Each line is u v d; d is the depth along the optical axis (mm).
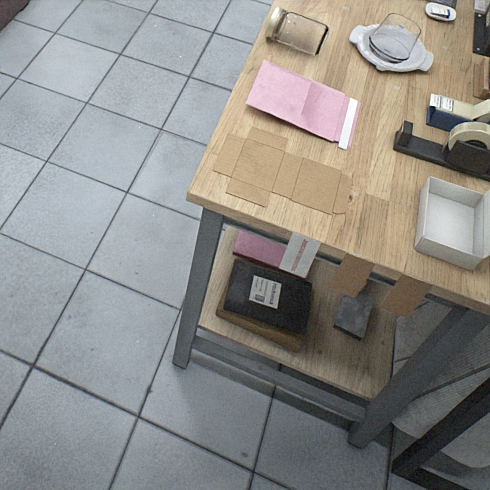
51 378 1594
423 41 1413
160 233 1919
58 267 1818
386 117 1233
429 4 1499
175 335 1692
